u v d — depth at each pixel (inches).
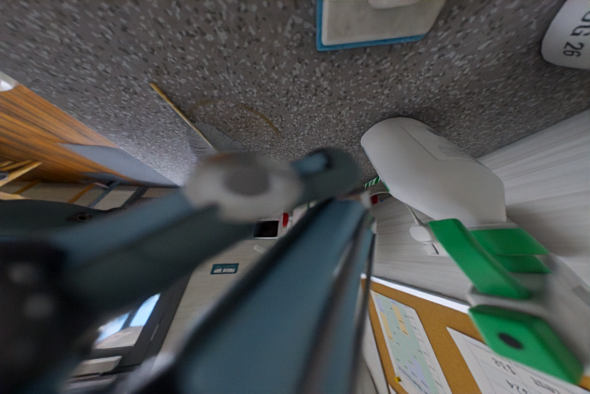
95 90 4.29
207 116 5.21
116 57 3.57
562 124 5.81
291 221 24.19
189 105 4.80
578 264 5.30
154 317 42.25
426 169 3.57
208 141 6.28
